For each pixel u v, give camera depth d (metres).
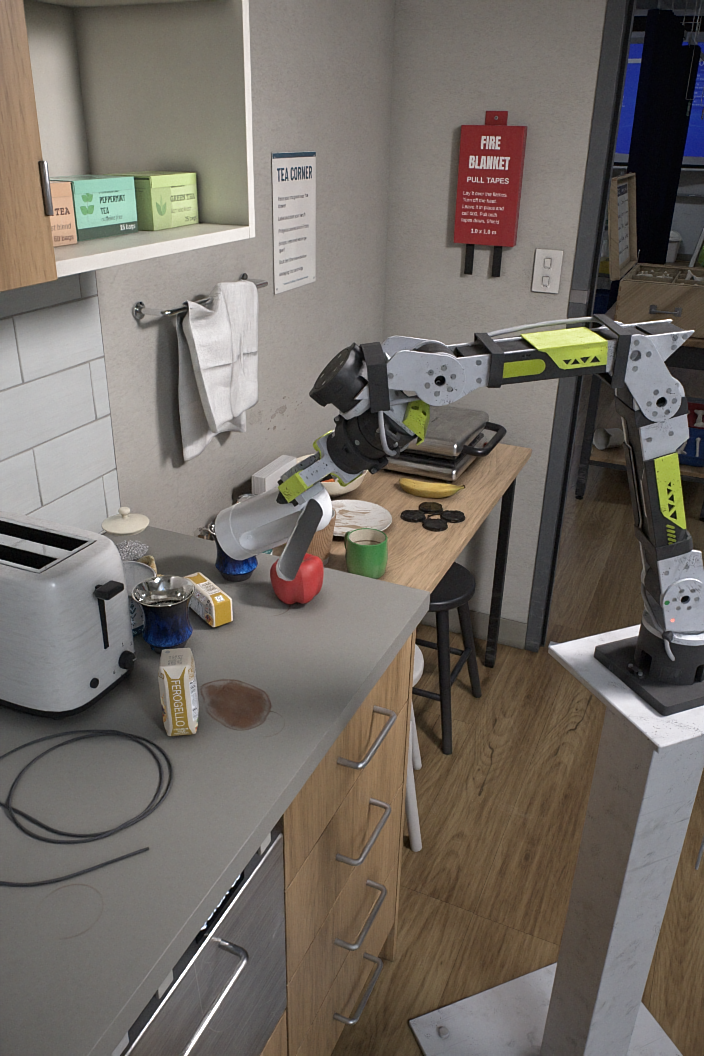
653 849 1.184
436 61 2.210
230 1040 1.001
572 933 1.341
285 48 1.756
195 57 1.156
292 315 2.016
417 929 1.816
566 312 2.324
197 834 0.877
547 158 2.190
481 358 0.872
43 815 0.896
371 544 1.737
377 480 2.177
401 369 0.865
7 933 0.765
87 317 1.372
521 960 1.752
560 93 2.118
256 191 1.763
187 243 1.095
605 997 1.310
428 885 1.923
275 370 1.992
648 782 1.111
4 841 0.863
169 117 1.207
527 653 2.781
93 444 1.448
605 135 2.108
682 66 6.976
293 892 1.107
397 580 1.701
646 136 5.281
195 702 1.003
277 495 1.024
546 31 2.077
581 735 2.409
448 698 2.284
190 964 0.863
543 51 2.097
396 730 1.418
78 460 1.421
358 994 1.536
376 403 0.875
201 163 1.215
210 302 1.569
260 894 0.997
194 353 1.517
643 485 0.965
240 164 1.190
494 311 2.406
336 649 1.191
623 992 1.326
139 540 1.489
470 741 2.378
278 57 1.738
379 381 0.866
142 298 1.491
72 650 1.000
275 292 1.913
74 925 0.774
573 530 3.638
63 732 1.014
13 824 0.884
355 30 2.024
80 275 1.339
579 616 2.997
